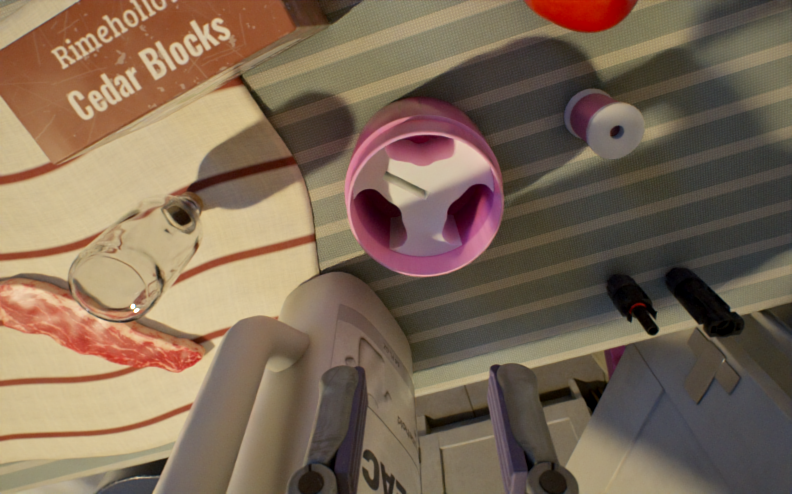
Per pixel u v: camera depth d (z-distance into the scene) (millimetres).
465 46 281
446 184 263
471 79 288
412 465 262
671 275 333
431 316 356
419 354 370
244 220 324
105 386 382
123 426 399
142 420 396
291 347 257
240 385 206
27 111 193
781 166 310
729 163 309
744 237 331
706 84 289
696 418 395
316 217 324
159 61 186
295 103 293
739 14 274
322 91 291
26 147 303
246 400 204
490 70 286
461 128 251
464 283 345
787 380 631
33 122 194
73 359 371
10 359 371
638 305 311
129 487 510
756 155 307
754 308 356
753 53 282
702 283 317
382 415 257
